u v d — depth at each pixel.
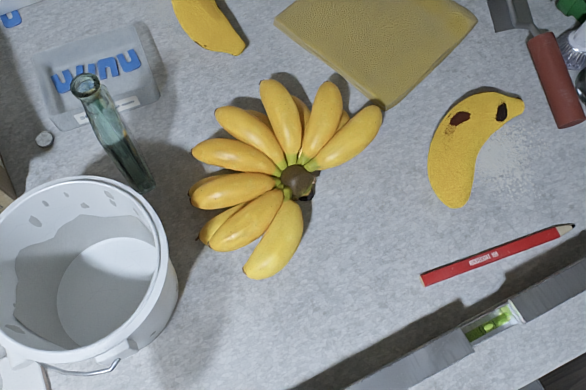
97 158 0.582
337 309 0.521
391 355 0.505
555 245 0.545
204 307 0.522
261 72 0.623
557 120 0.581
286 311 0.521
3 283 0.431
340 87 0.615
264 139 0.523
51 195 0.438
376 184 0.570
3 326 0.397
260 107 0.605
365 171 0.576
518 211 0.559
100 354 0.387
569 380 1.360
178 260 0.540
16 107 0.606
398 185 0.570
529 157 0.582
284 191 0.523
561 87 0.575
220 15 0.603
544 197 0.564
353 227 0.552
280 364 0.502
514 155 0.582
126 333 0.390
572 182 0.571
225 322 0.517
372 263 0.538
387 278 0.532
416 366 0.446
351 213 0.558
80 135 0.593
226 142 0.516
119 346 0.412
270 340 0.510
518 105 0.571
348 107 0.605
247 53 0.633
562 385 1.355
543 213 0.558
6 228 0.426
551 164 0.579
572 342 0.509
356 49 0.622
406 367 0.446
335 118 0.532
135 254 0.540
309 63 0.627
